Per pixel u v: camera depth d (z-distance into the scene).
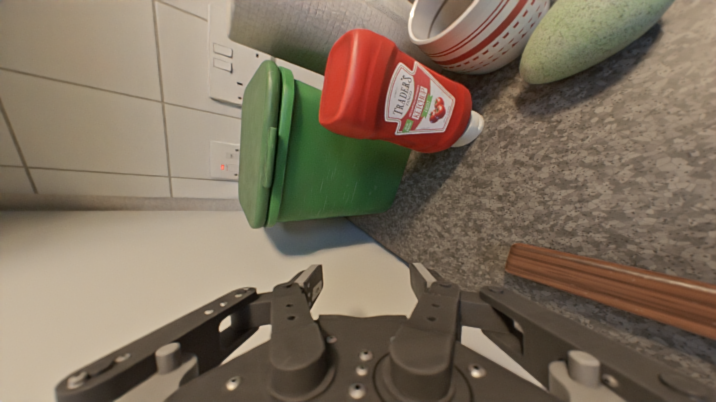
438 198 0.268
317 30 0.190
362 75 0.137
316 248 0.346
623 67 0.147
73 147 0.300
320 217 0.280
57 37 0.250
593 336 0.057
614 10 0.118
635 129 0.143
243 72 0.338
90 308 0.176
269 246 0.325
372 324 0.068
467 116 0.203
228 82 0.336
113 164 0.329
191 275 0.234
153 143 0.338
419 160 0.292
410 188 0.306
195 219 0.368
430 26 0.206
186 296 0.205
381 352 0.055
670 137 0.132
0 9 0.225
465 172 0.239
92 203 0.346
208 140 0.370
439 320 0.061
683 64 0.129
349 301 0.240
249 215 0.249
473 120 0.211
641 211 0.141
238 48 0.321
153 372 0.057
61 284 0.193
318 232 0.410
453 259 0.251
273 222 0.234
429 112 0.180
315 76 0.396
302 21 0.181
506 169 0.206
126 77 0.290
